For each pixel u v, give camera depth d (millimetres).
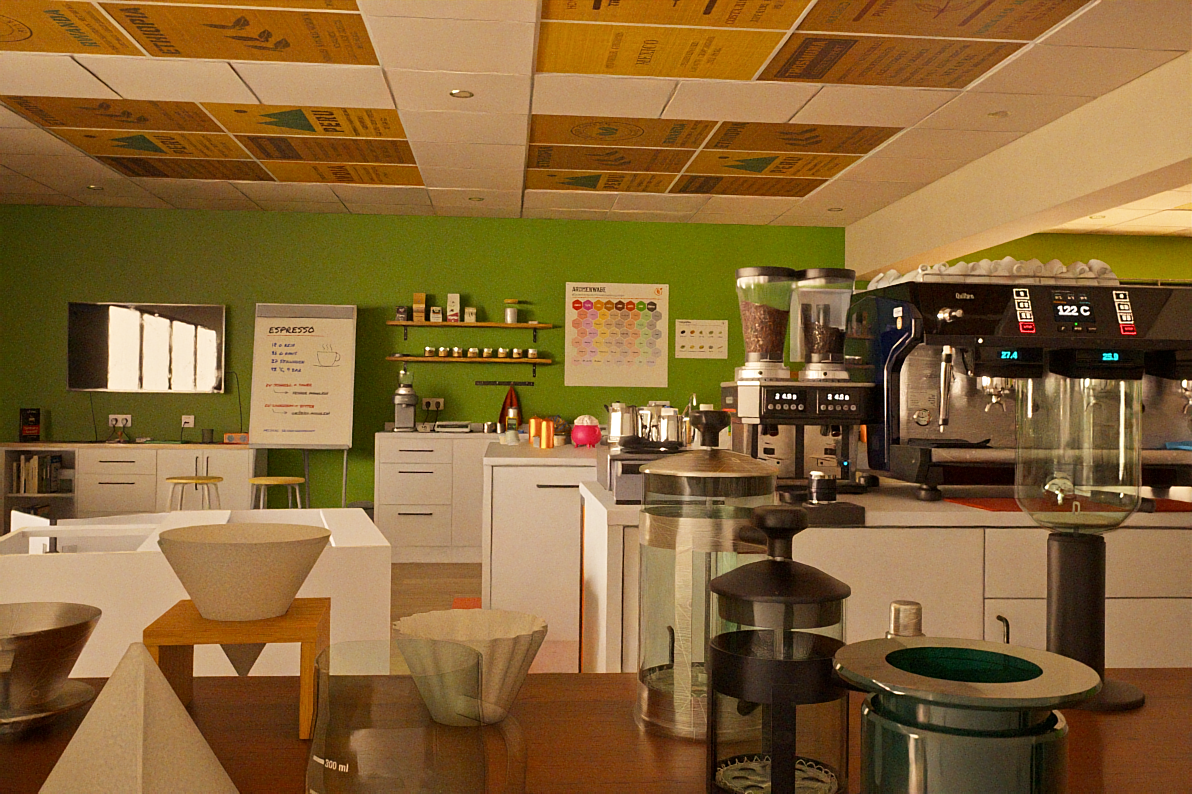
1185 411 2692
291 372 7507
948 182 6352
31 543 2752
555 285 8084
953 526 2354
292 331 7555
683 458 750
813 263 8258
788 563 565
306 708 716
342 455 7935
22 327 7746
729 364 8194
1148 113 4376
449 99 4900
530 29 3966
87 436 7778
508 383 8038
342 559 2228
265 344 7523
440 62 4366
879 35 4006
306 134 5629
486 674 734
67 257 7777
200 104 5071
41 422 7751
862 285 8290
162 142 5848
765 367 2832
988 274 2637
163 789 537
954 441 2664
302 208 7764
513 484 4333
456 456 7413
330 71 4507
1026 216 5413
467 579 6763
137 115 5292
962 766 680
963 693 853
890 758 693
